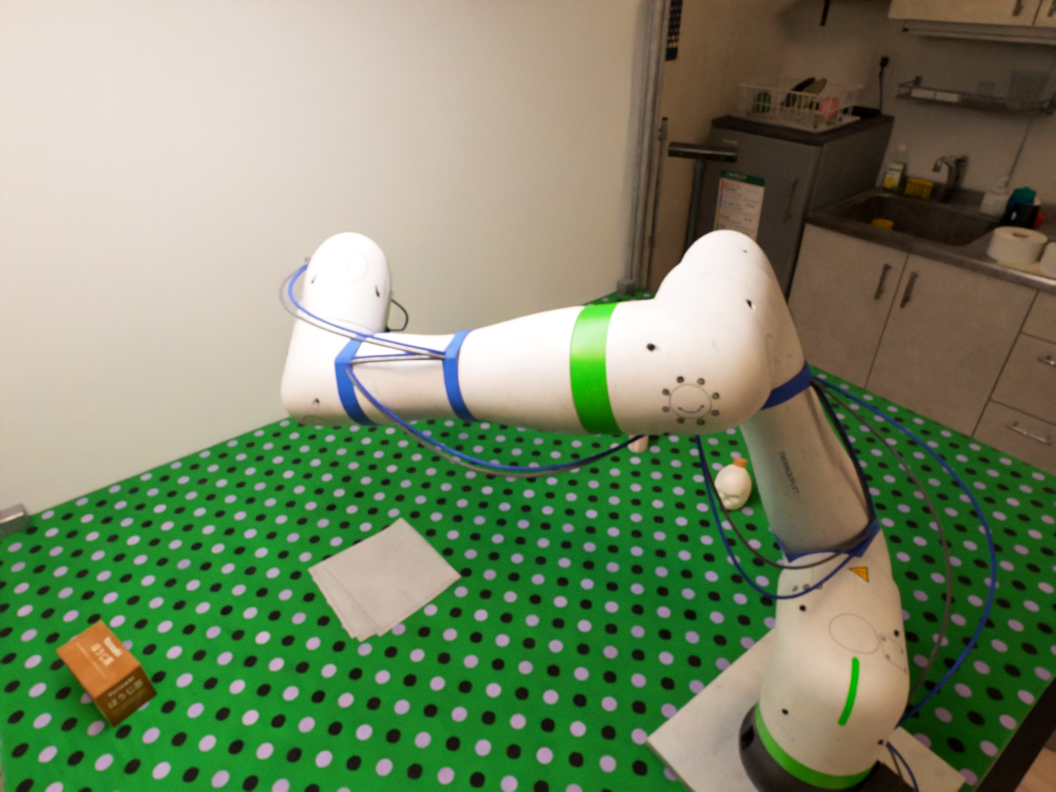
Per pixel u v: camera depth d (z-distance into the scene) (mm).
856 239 2448
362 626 1027
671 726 873
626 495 1263
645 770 842
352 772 847
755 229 2741
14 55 957
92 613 1060
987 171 2545
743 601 1055
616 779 834
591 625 1024
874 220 2760
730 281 598
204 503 1268
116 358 1222
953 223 2591
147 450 1334
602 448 1383
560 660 974
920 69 2596
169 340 1265
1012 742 866
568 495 1266
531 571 1114
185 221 1191
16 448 1185
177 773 851
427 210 1485
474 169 1513
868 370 2599
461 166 1489
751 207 2719
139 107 1075
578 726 892
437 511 1237
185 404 1340
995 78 2422
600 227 1845
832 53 2834
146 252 1175
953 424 2415
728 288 586
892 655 687
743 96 2709
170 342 1268
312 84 1221
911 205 2688
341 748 873
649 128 1737
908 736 856
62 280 1115
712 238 721
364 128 1316
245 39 1124
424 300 1588
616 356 565
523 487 1288
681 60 2607
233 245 1261
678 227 3055
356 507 1250
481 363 634
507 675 956
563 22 1487
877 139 2693
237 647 1003
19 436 1180
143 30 1035
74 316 1150
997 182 2439
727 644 991
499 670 963
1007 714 894
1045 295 2050
